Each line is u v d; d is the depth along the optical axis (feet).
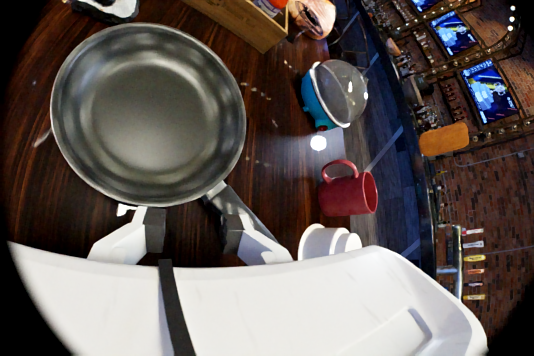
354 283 0.207
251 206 0.846
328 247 0.902
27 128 0.292
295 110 1.273
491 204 7.703
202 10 0.845
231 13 0.878
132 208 0.503
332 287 0.195
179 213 0.614
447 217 9.641
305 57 1.613
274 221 0.921
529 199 5.885
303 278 0.200
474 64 9.506
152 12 0.650
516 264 5.527
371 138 5.326
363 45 6.204
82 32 0.425
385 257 0.271
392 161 4.713
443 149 4.014
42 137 0.328
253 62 1.081
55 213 0.328
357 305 0.173
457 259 3.792
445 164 10.508
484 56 8.292
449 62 10.312
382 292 0.196
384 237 4.345
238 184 0.825
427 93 11.838
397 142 4.708
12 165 0.249
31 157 0.297
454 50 9.981
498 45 7.222
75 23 0.401
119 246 0.184
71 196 0.373
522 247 5.535
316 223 1.158
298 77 1.419
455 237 4.032
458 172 9.739
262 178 0.931
